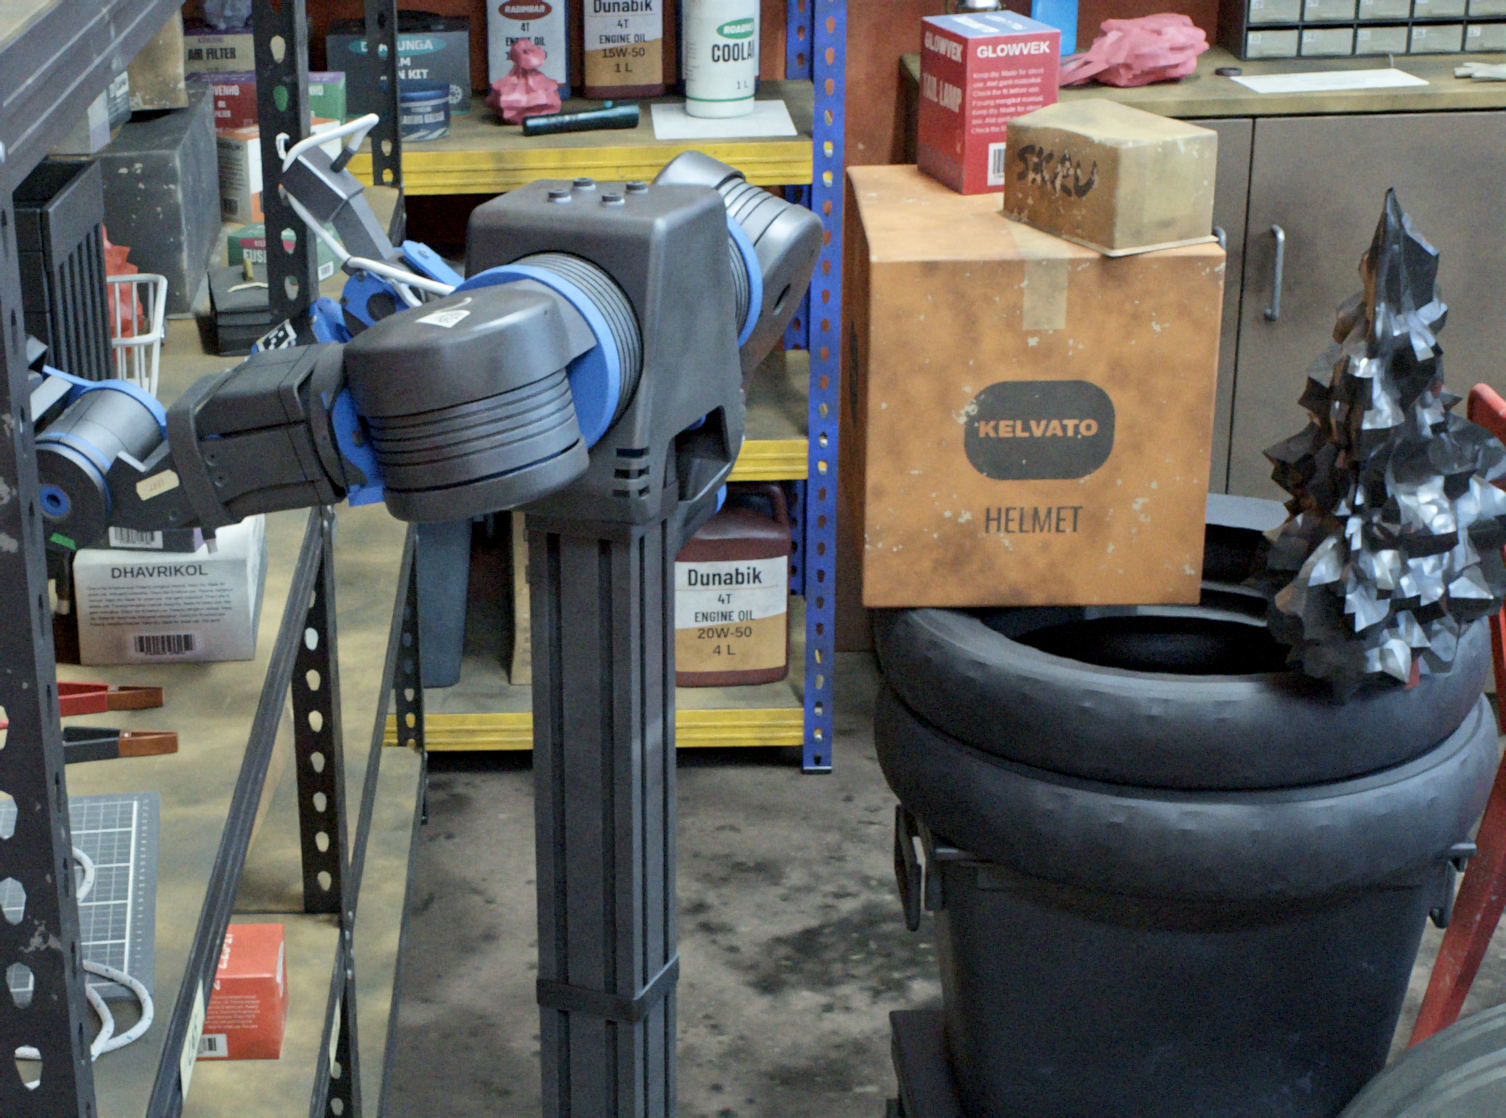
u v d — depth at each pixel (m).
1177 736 2.098
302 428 1.344
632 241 1.389
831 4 3.453
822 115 3.505
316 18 3.952
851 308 2.382
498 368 1.288
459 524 3.807
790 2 3.900
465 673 3.975
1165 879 2.132
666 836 1.581
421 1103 3.052
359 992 3.084
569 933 1.576
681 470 1.680
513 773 3.889
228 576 1.910
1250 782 2.112
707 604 3.840
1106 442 2.194
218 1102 2.169
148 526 1.410
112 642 1.928
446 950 3.392
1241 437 3.688
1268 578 2.075
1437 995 2.923
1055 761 2.152
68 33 1.191
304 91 2.205
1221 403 3.672
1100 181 2.126
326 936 2.430
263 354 1.393
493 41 3.823
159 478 1.391
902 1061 2.531
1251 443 3.690
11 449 1.053
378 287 1.760
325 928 2.444
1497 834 2.827
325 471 1.364
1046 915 2.295
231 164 3.250
